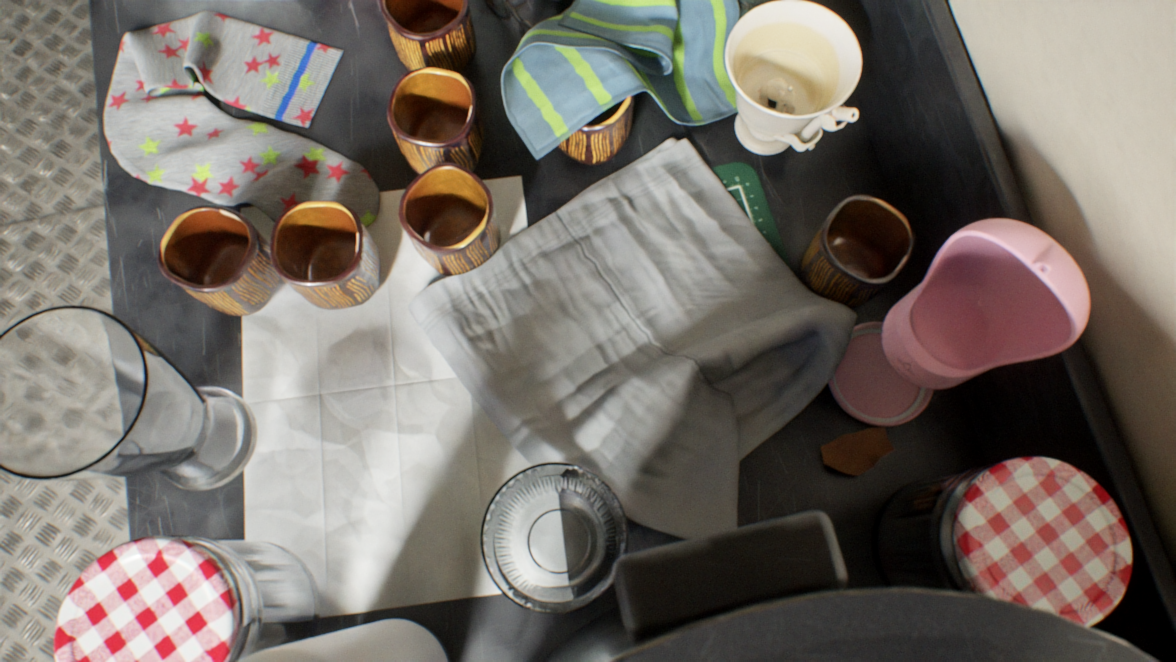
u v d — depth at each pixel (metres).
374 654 0.396
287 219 0.559
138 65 0.645
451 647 0.547
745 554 0.293
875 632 0.252
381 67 0.665
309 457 0.580
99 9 0.678
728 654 0.250
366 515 0.569
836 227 0.603
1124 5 0.399
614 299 0.607
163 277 0.616
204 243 0.590
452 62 0.633
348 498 0.572
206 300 0.564
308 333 0.604
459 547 0.564
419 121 0.632
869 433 0.582
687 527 0.547
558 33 0.598
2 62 1.735
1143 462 0.454
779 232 0.628
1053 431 0.494
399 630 0.484
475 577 0.558
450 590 0.556
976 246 0.444
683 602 0.289
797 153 0.646
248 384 0.594
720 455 0.560
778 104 0.598
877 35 0.602
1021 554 0.420
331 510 0.570
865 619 0.254
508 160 0.643
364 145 0.646
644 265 0.605
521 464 0.579
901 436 0.586
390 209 0.631
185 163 0.632
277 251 0.551
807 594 0.280
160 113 0.642
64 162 1.674
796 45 0.599
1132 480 0.449
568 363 0.595
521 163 0.642
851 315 0.556
